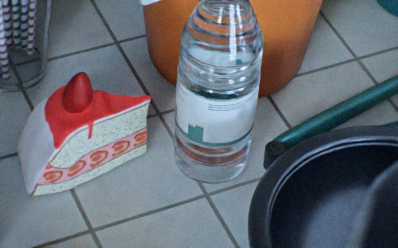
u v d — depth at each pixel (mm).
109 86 1001
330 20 1082
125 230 889
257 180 934
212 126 873
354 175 872
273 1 896
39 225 887
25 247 871
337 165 863
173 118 978
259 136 969
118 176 928
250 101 870
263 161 940
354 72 1033
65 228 887
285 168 826
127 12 1073
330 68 1035
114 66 1020
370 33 1072
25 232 882
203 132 880
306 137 952
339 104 968
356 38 1066
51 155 875
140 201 910
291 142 944
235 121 874
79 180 913
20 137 929
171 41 957
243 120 879
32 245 873
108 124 893
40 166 883
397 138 855
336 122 967
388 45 1062
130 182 924
